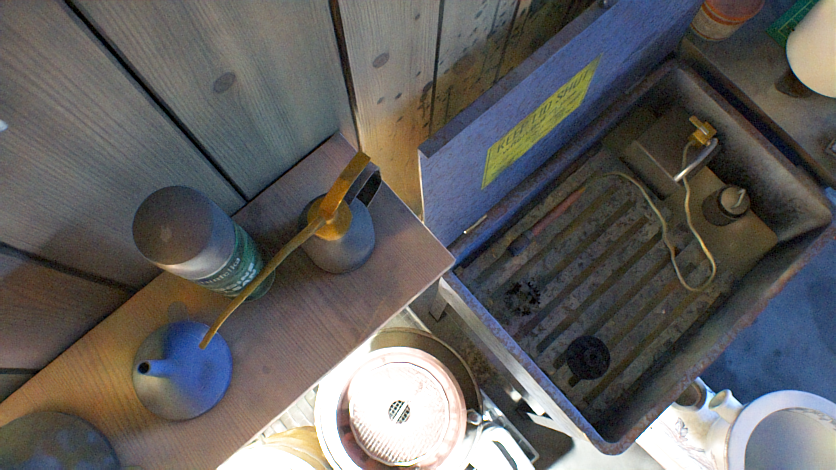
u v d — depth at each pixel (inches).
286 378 23.71
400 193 42.65
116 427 23.18
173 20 14.29
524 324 53.59
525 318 53.71
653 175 56.30
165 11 13.89
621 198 56.44
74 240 18.48
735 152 54.37
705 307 54.15
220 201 23.59
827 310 83.00
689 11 45.87
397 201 25.45
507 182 46.27
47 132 14.14
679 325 53.74
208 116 18.51
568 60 33.72
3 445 21.68
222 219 17.80
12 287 18.01
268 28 17.18
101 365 23.72
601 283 54.54
